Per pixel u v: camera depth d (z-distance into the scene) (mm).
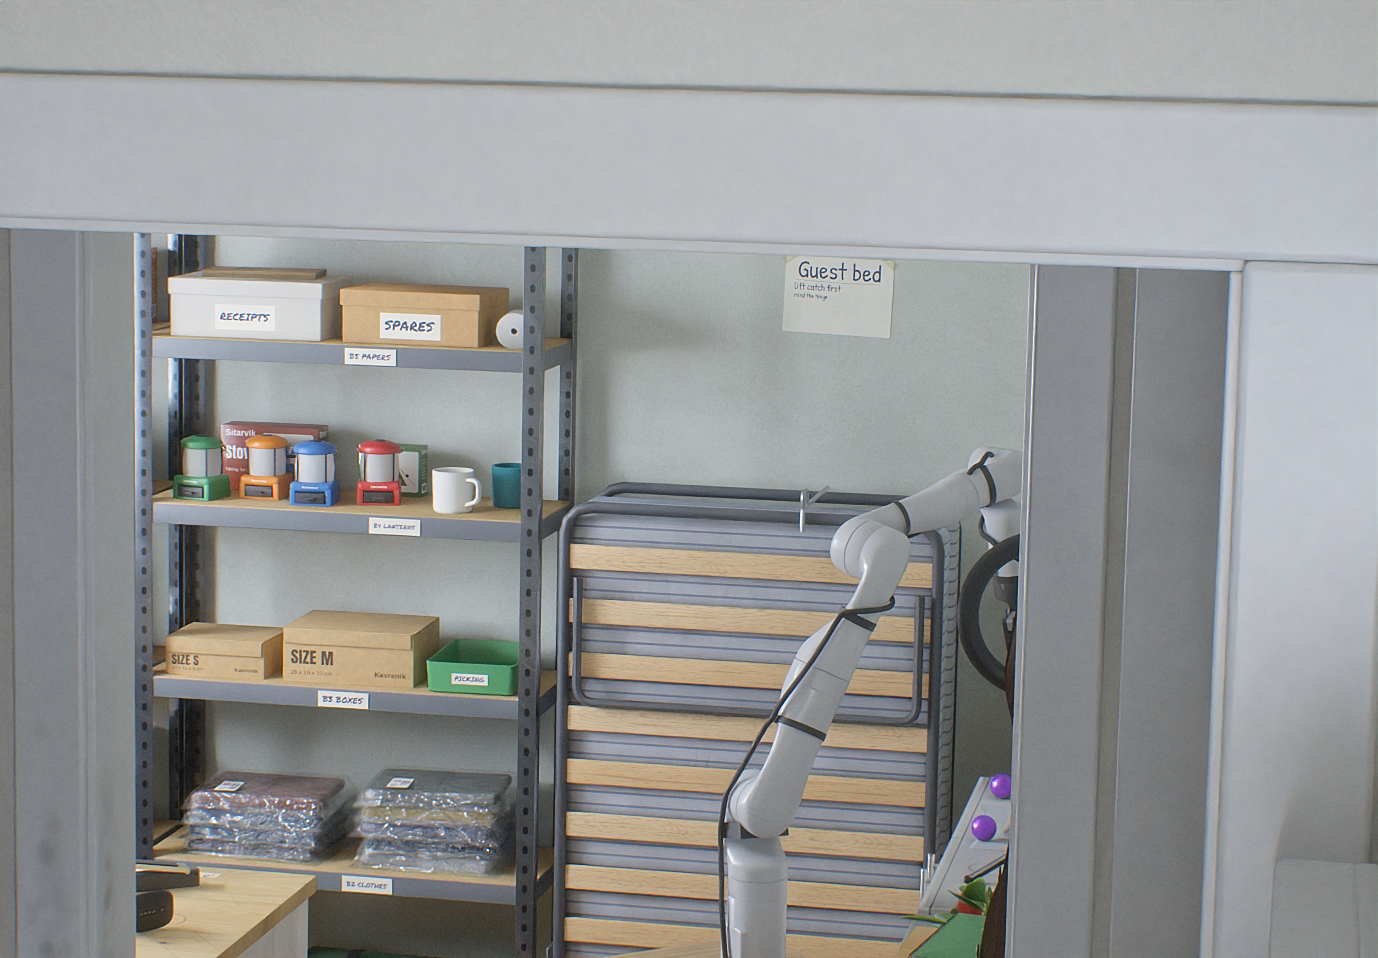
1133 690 2505
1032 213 1400
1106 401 2604
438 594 6128
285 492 5981
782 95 1417
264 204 1471
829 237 1420
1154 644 2498
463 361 5734
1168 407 2471
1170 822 2515
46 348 2786
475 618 6119
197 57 1482
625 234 1439
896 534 4668
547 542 6069
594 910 5805
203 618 6209
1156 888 2524
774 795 4647
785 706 4665
